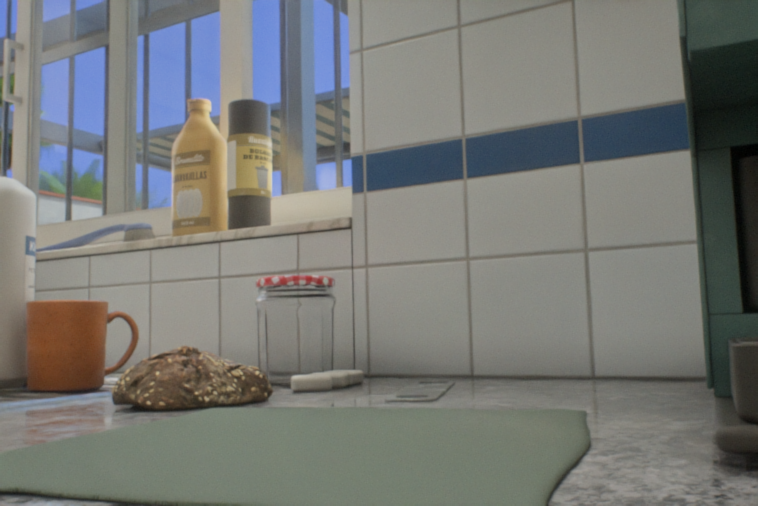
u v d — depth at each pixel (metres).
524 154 0.759
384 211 0.836
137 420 0.454
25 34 1.404
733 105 0.361
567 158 0.736
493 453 0.298
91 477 0.268
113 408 0.534
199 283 0.966
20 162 1.379
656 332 0.681
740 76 0.318
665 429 0.359
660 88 0.697
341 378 0.667
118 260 1.046
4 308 0.758
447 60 0.812
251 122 0.984
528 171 0.755
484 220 0.775
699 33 0.286
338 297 0.857
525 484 0.236
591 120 0.727
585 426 0.366
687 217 0.676
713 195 0.366
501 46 0.781
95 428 0.420
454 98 0.804
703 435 0.337
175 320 0.982
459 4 0.810
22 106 1.390
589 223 0.720
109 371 0.781
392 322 0.819
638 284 0.693
